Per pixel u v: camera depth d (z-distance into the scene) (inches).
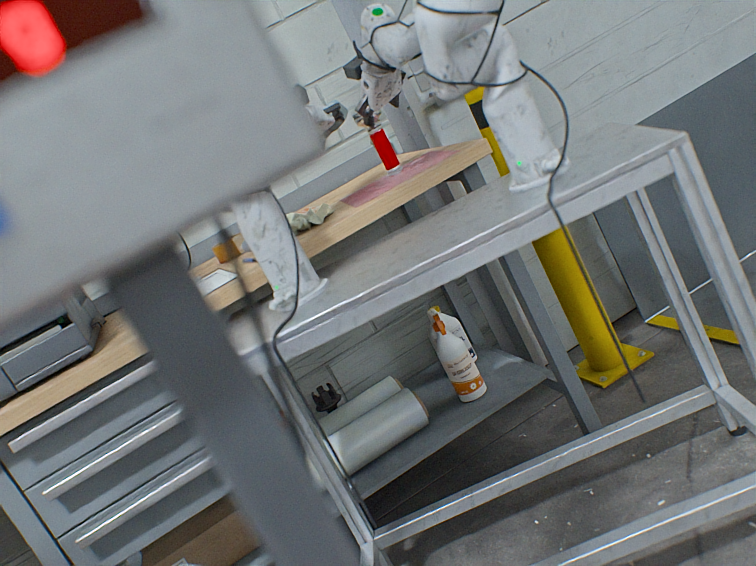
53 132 14.79
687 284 101.98
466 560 74.40
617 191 52.01
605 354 92.89
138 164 15.27
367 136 95.97
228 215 92.08
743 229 103.61
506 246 53.03
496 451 89.72
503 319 102.93
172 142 15.41
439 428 82.77
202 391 17.46
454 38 53.41
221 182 15.76
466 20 52.81
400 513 87.66
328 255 96.11
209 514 79.90
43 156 14.78
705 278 102.64
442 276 53.61
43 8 14.49
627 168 51.54
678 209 100.80
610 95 101.64
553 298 102.49
